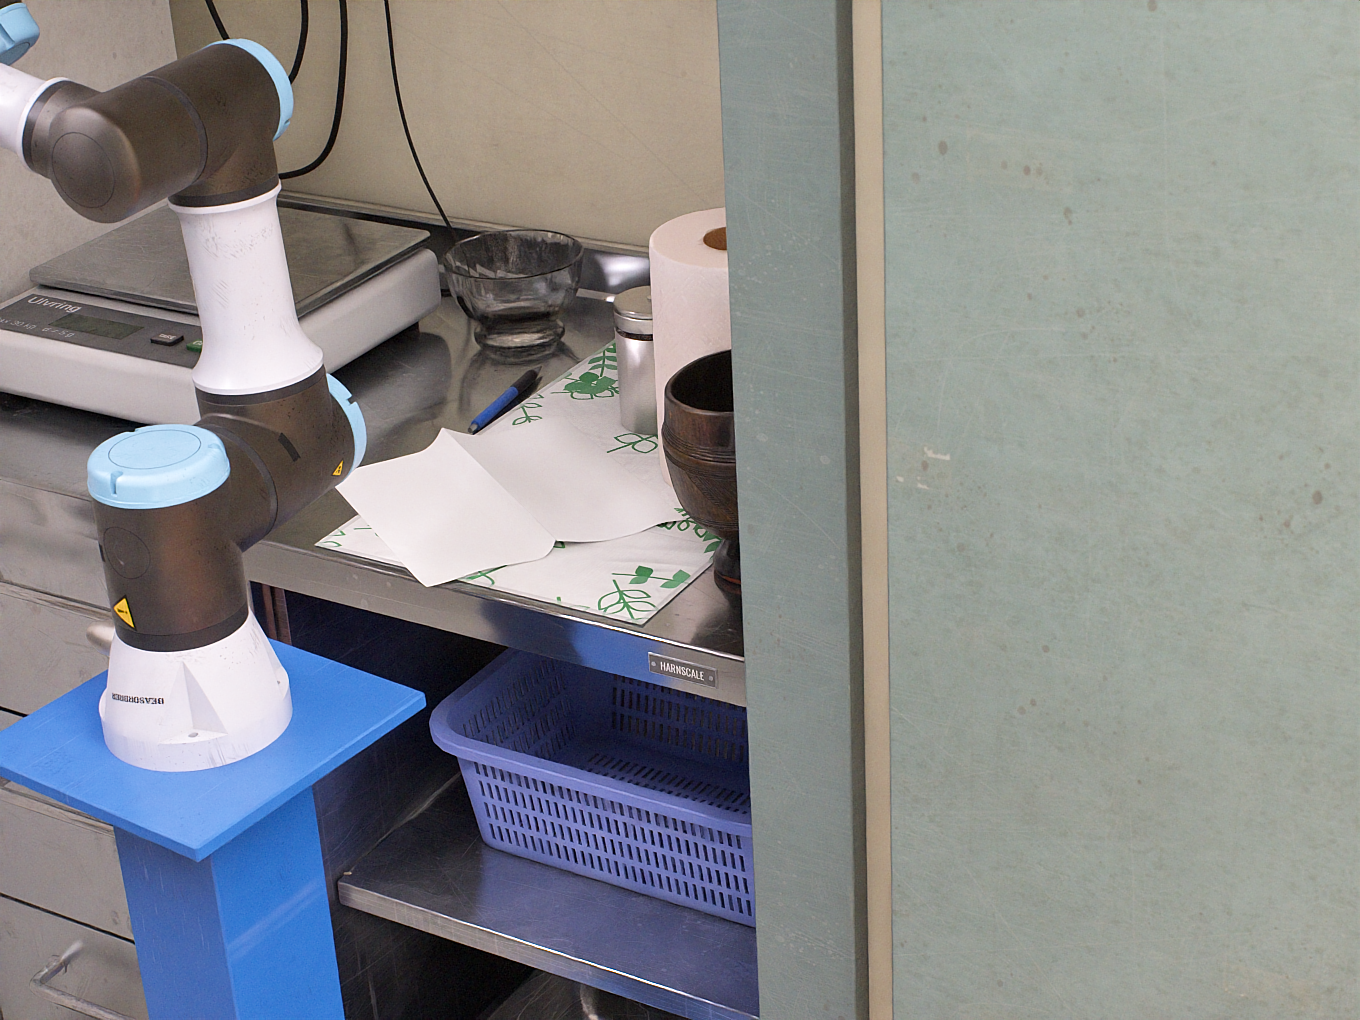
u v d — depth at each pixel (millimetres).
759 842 1649
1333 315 1238
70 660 2118
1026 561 1397
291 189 2475
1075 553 1377
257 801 1559
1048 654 1416
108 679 1611
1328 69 1185
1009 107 1282
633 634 1727
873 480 1502
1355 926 1386
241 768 1595
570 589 1784
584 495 1922
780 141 1407
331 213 2438
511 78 2275
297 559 1871
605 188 2273
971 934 1536
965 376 1365
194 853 1518
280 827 1671
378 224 2251
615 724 2332
